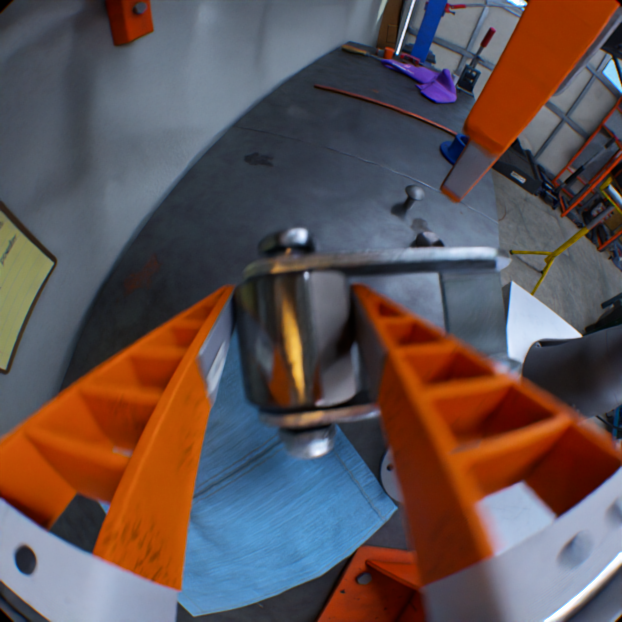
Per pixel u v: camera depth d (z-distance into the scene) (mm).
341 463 276
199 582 196
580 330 1491
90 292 309
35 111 109
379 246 383
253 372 75
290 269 80
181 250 348
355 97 544
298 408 71
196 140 405
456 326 107
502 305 110
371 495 265
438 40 1494
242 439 274
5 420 165
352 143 466
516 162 1865
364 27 918
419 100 596
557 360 413
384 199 418
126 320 306
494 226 437
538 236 1756
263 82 495
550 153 1940
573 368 364
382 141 481
